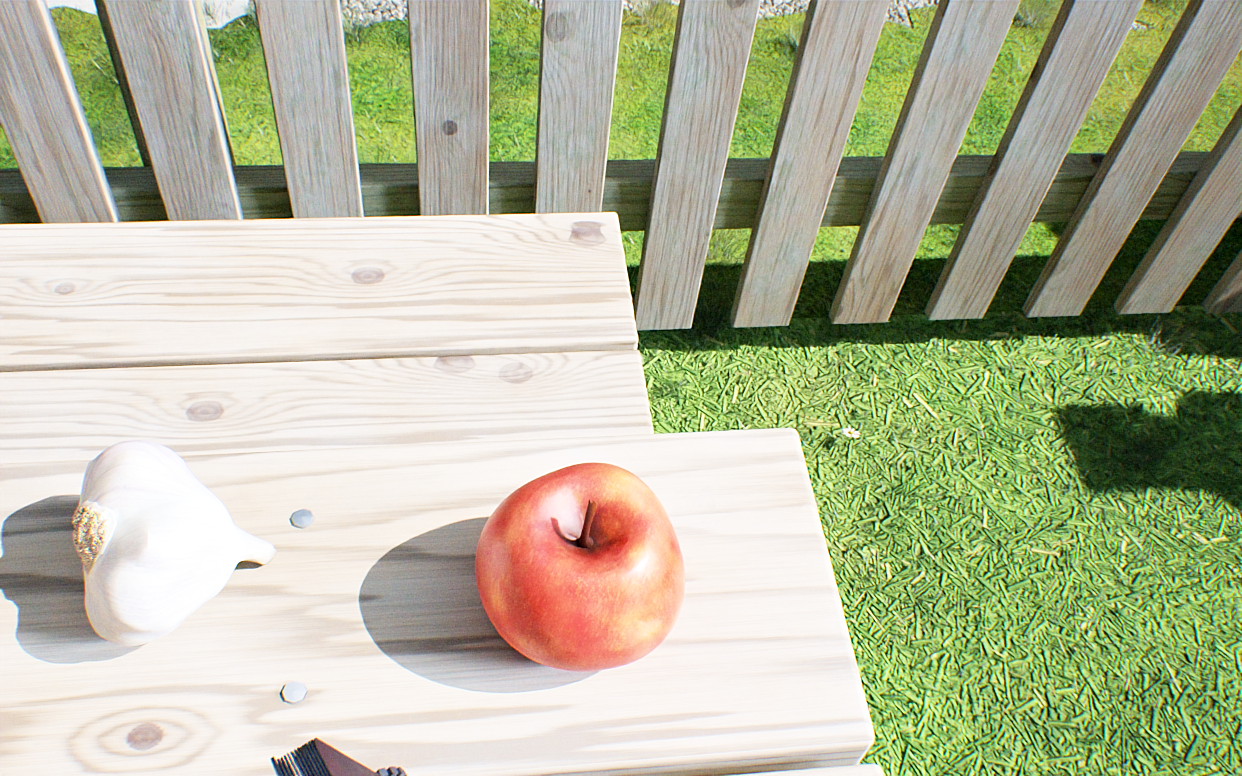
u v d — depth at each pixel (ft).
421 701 1.350
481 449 1.565
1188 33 3.711
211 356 2.776
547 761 1.321
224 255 2.960
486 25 3.401
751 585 1.475
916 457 4.537
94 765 1.277
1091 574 4.284
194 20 3.286
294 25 3.330
